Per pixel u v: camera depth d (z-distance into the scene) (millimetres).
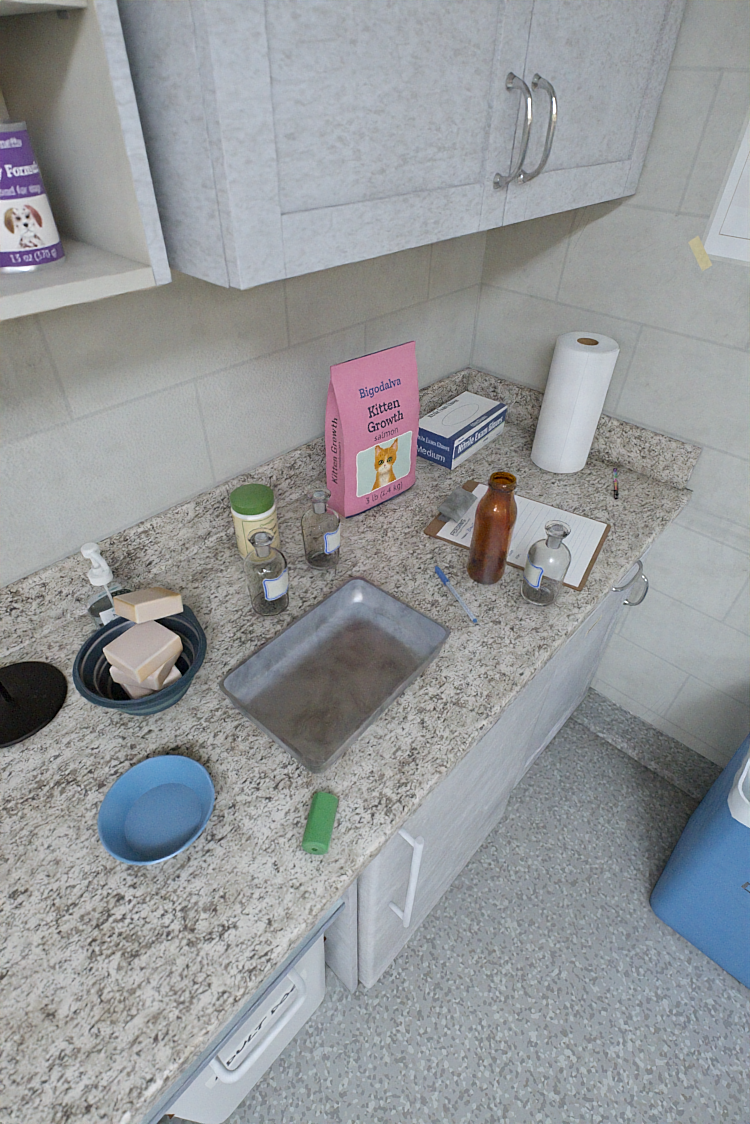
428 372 1392
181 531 1020
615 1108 1154
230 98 458
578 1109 1152
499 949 1365
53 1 416
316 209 567
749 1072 1200
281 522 1135
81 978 561
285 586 917
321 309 1050
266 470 1108
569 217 1172
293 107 508
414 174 650
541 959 1351
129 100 470
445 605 967
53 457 810
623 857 1532
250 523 978
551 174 834
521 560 1054
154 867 641
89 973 564
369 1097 1161
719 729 1520
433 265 1224
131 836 663
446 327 1361
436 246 1203
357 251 630
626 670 1645
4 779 716
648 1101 1163
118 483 906
